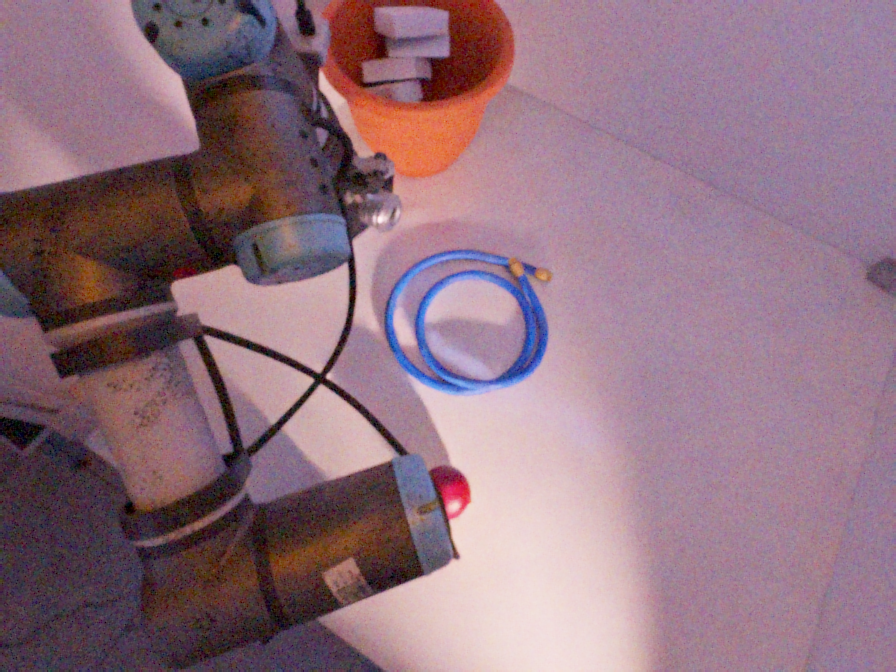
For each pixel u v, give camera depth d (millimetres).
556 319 780
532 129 920
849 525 679
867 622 578
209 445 263
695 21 685
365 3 729
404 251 812
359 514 262
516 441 706
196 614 241
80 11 461
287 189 230
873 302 819
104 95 523
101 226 216
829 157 735
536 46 857
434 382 716
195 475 251
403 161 773
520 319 777
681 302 802
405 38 736
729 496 693
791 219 858
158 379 242
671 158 892
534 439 709
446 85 866
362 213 543
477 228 835
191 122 641
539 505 676
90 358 220
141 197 218
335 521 260
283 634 1286
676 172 899
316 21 363
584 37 794
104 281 222
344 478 288
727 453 715
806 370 768
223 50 214
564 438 711
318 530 258
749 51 678
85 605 1288
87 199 216
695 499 689
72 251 216
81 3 459
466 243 823
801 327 795
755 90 716
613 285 807
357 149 884
